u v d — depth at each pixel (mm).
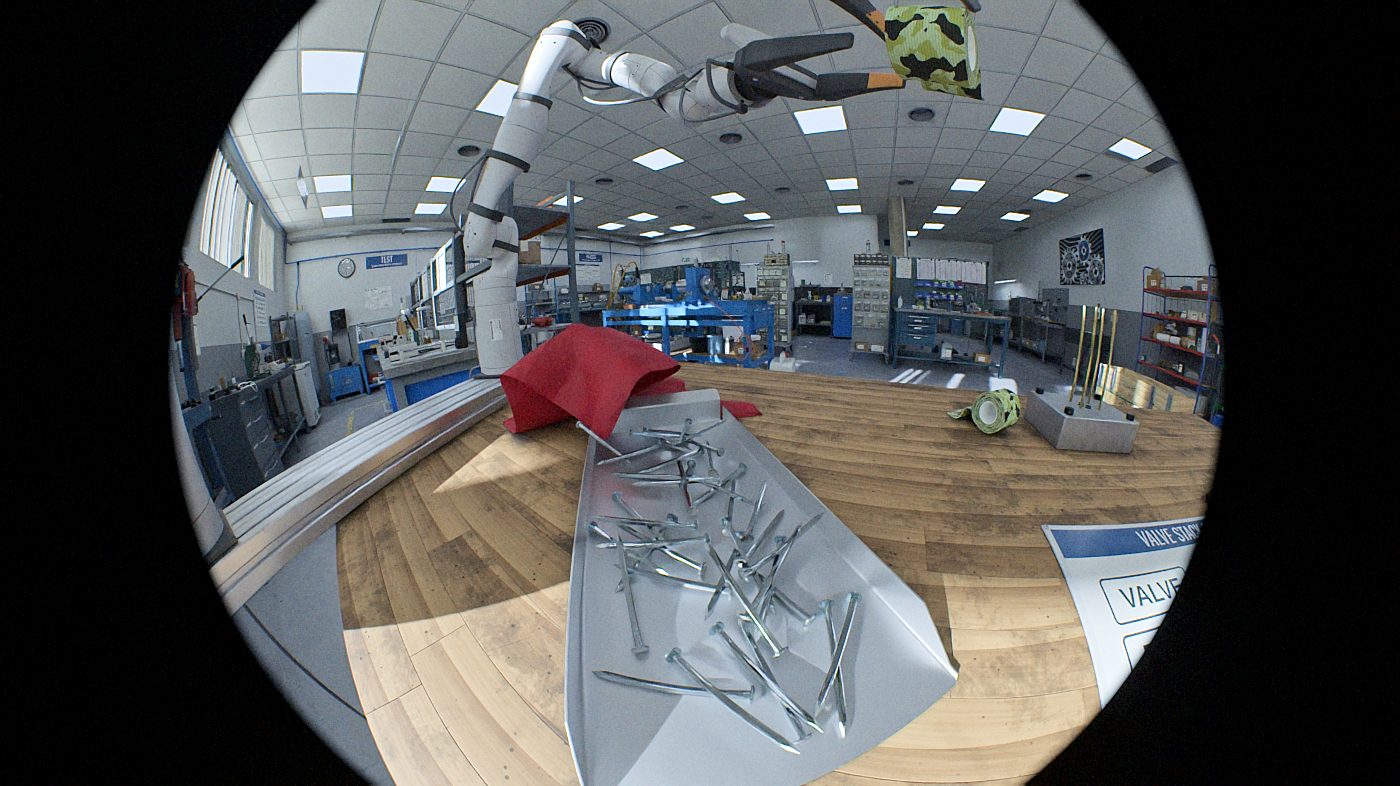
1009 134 1697
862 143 3048
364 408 2780
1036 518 135
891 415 385
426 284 2240
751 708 79
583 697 82
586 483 246
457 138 2191
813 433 355
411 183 2700
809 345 6152
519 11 909
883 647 96
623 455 302
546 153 3175
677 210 6731
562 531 201
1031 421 279
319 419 2214
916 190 4278
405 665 64
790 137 3180
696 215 7262
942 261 3724
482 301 498
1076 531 98
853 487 241
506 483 258
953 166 2977
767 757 55
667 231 8993
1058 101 793
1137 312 1286
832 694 79
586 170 3970
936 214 5380
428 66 1030
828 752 52
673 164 4096
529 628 116
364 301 3495
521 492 246
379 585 105
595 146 3262
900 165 3446
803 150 3521
